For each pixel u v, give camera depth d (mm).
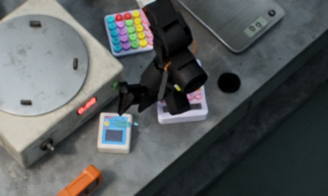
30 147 2006
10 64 2058
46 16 2111
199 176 2795
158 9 1894
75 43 2082
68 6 2278
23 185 2076
